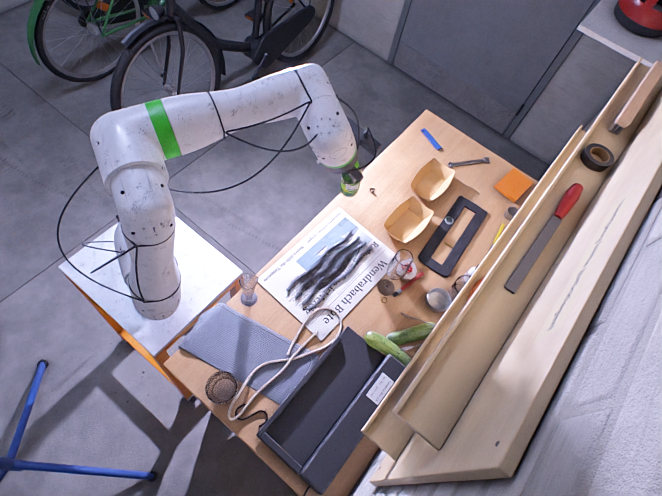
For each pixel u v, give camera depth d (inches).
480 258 61.42
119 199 34.00
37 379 75.88
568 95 104.67
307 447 46.80
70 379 79.53
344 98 121.62
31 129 103.53
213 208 99.87
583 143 38.64
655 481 11.16
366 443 48.27
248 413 48.16
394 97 124.33
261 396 49.15
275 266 56.69
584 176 37.46
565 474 14.63
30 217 93.17
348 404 49.39
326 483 43.94
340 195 63.41
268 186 104.64
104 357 81.98
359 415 47.34
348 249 59.25
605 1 63.82
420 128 71.70
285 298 54.81
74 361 81.02
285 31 110.08
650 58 58.70
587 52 96.40
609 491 12.34
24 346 81.17
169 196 35.23
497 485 18.40
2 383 77.91
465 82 118.66
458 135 72.04
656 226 22.43
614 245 23.54
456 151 70.33
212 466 75.94
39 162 99.67
